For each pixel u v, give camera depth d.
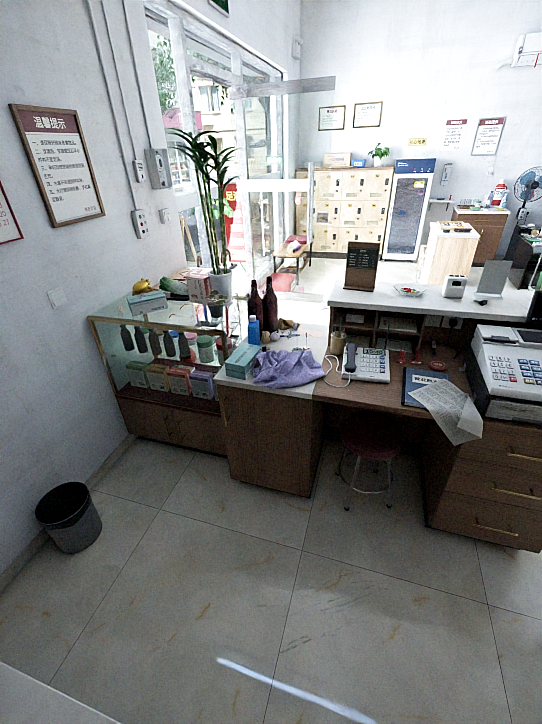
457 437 1.271
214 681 1.242
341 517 1.770
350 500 1.768
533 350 1.268
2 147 1.298
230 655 1.305
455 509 1.501
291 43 4.377
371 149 5.124
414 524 1.722
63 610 1.457
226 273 1.776
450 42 4.290
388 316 1.706
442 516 1.548
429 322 1.650
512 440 1.235
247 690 1.218
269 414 1.541
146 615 1.429
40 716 0.542
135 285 1.946
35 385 1.558
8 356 1.423
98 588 1.525
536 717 1.134
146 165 2.076
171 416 2.005
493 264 1.467
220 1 2.586
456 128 4.701
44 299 1.545
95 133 1.692
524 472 1.291
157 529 1.754
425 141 4.877
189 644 1.339
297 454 1.625
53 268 1.568
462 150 4.808
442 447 1.578
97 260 1.808
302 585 1.503
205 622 1.399
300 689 1.215
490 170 4.827
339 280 1.795
